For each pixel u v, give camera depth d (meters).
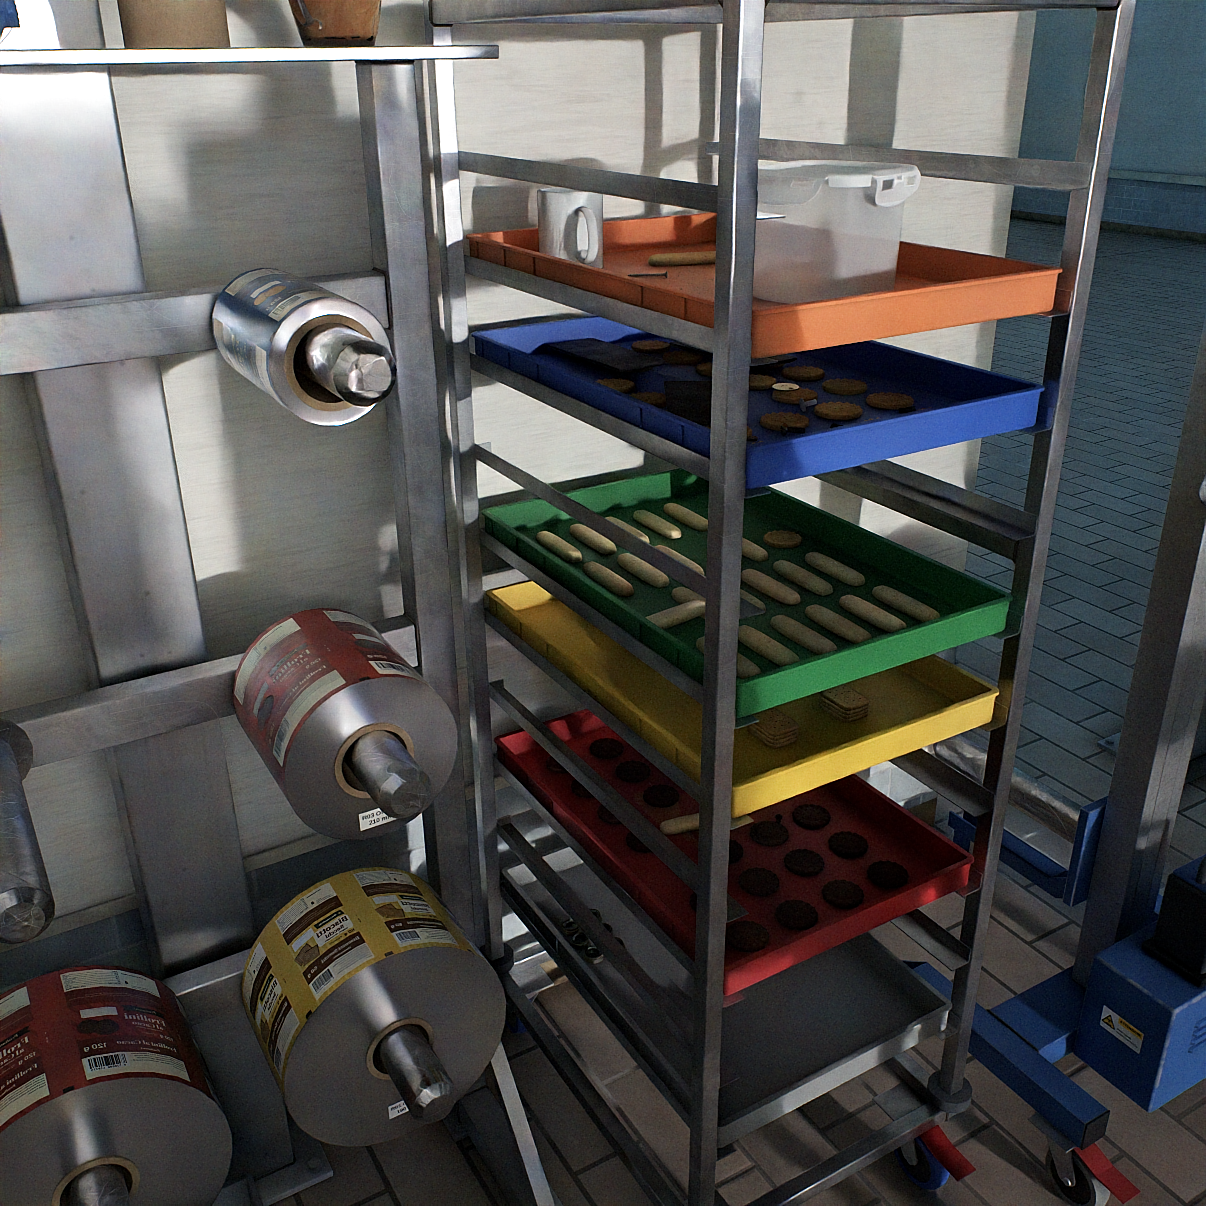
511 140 1.568
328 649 1.331
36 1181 1.279
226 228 1.426
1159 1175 1.799
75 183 1.200
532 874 1.974
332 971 1.441
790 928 1.485
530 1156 1.699
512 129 1.563
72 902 1.640
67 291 1.232
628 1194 1.781
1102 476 4.731
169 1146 1.352
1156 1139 1.859
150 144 1.352
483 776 1.836
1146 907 1.849
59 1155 1.282
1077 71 11.000
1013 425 1.282
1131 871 1.781
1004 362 6.468
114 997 1.408
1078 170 1.199
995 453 5.017
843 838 1.644
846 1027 1.671
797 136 1.794
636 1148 1.673
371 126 1.283
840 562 1.591
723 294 1.025
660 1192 1.608
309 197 1.463
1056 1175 1.765
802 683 1.258
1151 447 5.064
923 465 2.195
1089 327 7.247
